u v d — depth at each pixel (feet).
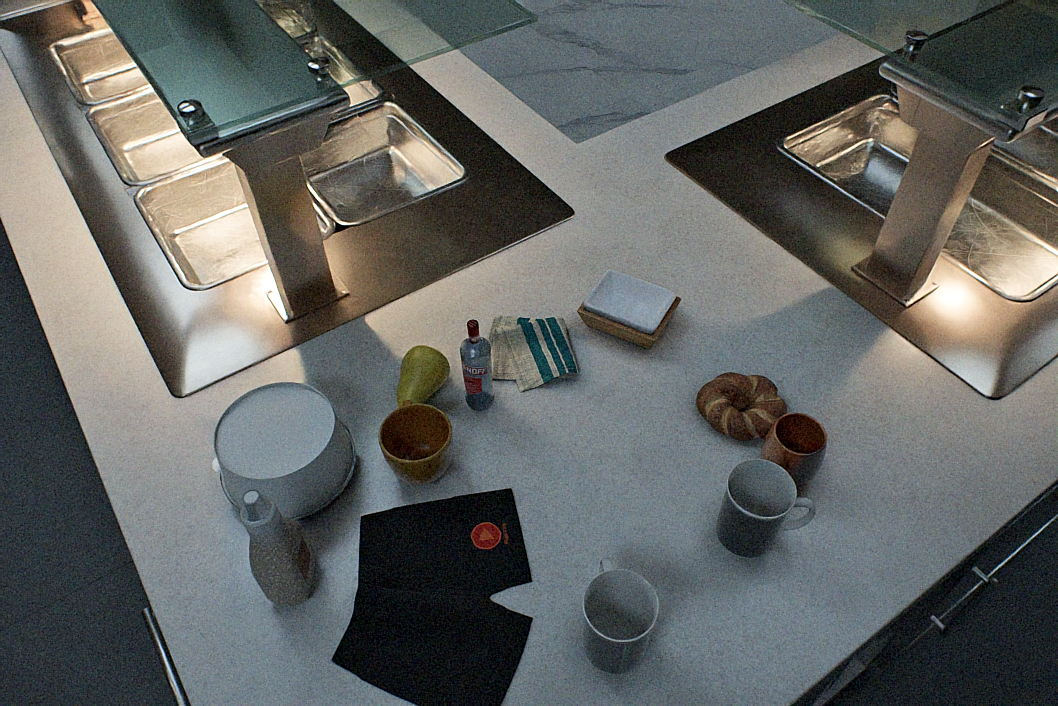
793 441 3.401
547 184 4.694
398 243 4.351
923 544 3.160
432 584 3.068
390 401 3.661
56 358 3.857
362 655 2.894
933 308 3.984
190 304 4.067
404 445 3.423
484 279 4.177
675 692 2.803
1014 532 4.579
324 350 3.869
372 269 4.219
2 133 5.124
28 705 5.652
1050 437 3.484
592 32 11.865
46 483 6.863
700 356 3.814
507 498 3.313
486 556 3.144
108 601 6.159
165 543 3.205
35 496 6.779
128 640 5.956
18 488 6.833
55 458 7.031
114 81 6.090
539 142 4.971
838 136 5.235
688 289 4.110
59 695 5.697
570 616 2.989
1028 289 4.505
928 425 3.535
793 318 3.968
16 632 6.003
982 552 4.063
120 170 4.804
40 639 5.966
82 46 5.959
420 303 4.069
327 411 3.259
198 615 3.007
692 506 3.286
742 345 3.856
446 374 3.609
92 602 6.154
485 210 4.524
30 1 6.311
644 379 3.727
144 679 5.767
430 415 3.347
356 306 4.042
